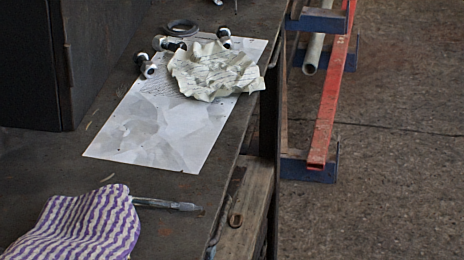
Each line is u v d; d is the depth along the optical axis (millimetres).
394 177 2859
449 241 2613
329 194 2789
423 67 3414
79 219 1089
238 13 1613
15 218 1152
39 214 1129
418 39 3591
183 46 1476
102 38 1378
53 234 1086
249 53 1496
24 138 1296
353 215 2707
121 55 1490
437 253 2571
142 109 1358
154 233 1129
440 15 3759
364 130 3072
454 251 2578
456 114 3153
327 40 3583
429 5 3833
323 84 3312
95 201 1104
